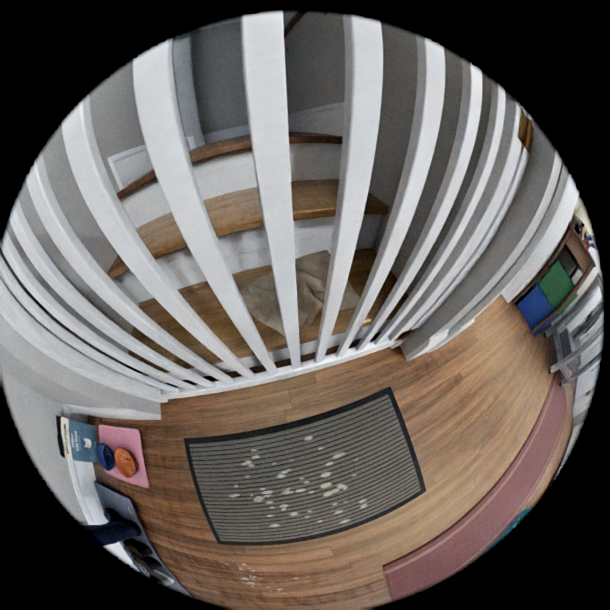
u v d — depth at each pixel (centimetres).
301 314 39.4
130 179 37.9
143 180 35.0
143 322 16.3
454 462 32.7
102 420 39.0
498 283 25.1
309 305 44.4
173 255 42.4
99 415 34.8
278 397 51.2
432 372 52.3
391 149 32.6
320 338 33.0
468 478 26.7
